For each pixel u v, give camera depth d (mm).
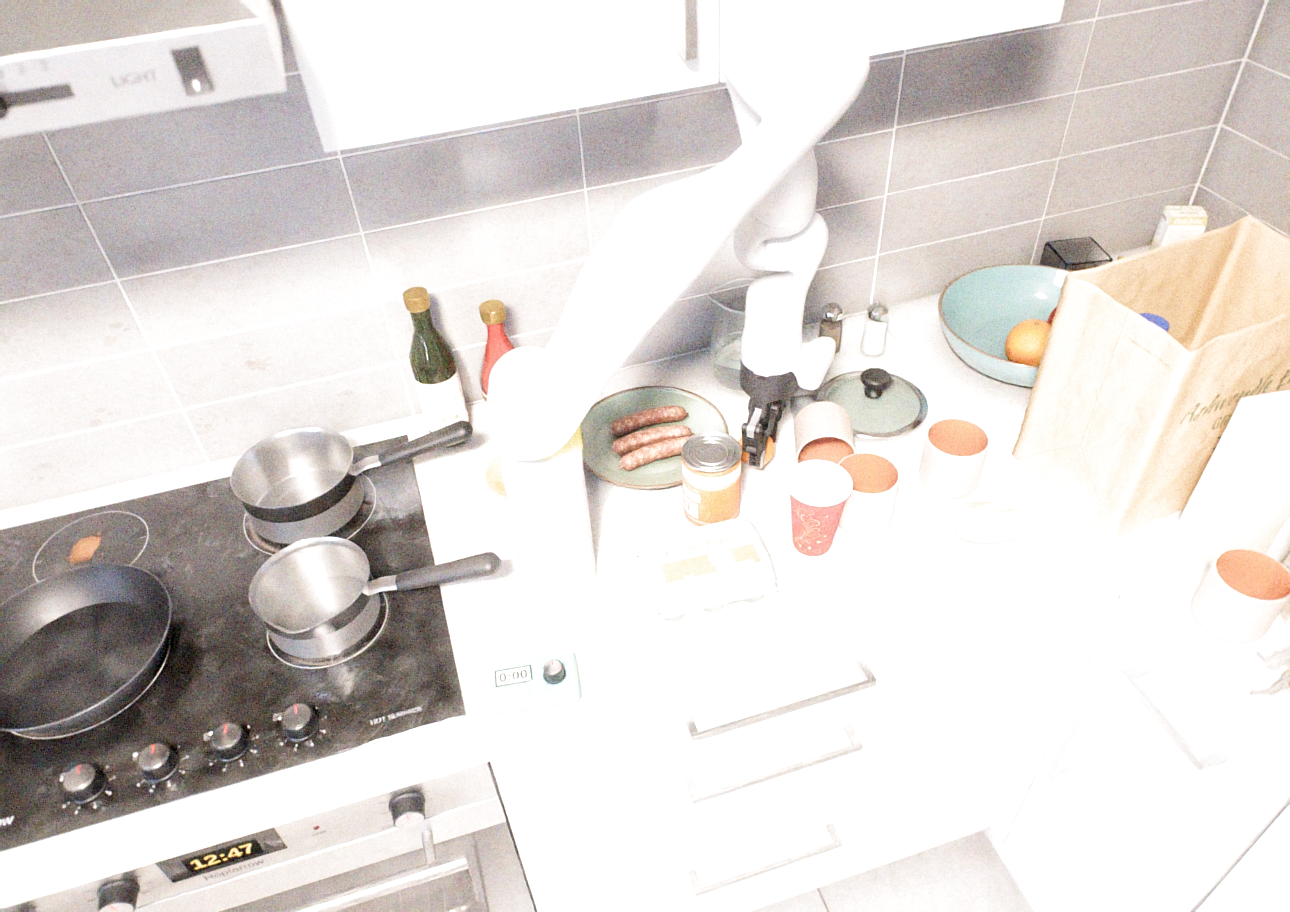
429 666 1097
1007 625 1218
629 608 1149
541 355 912
